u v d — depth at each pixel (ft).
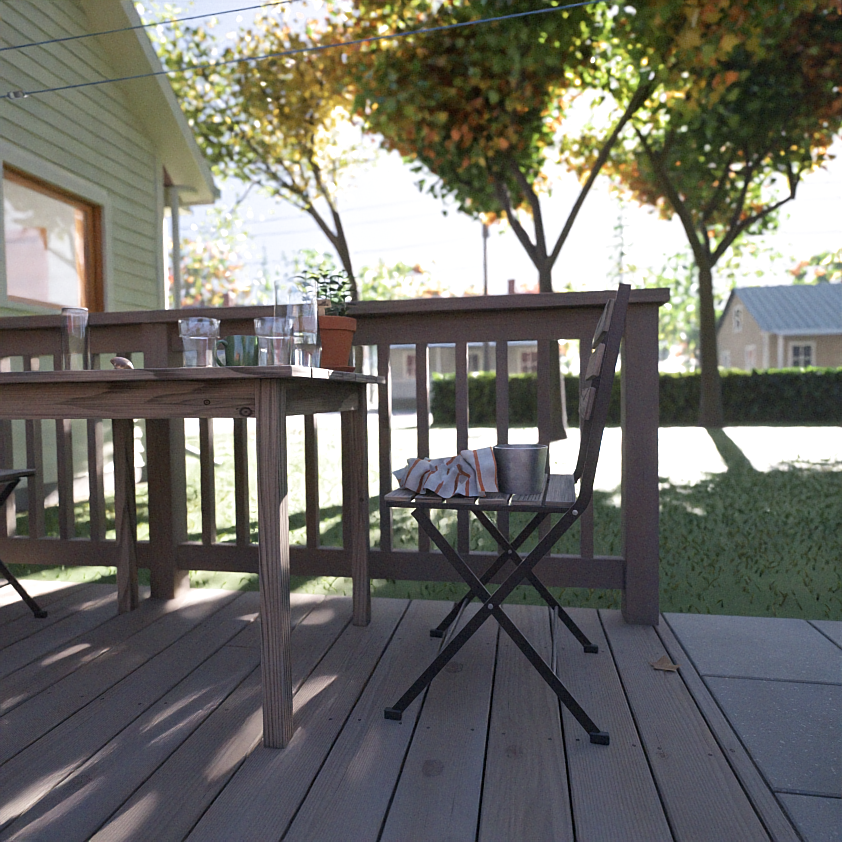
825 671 4.459
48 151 12.149
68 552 6.567
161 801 3.120
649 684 4.298
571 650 4.884
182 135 15.361
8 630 5.473
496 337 5.626
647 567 5.374
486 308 5.483
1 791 3.217
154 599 6.267
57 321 6.293
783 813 2.997
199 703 4.115
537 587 4.920
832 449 20.907
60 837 2.872
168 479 6.217
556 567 5.604
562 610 4.876
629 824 2.908
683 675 4.432
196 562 6.286
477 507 3.739
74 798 3.152
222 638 5.222
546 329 5.540
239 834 2.877
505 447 4.152
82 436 13.019
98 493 6.497
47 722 3.901
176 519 6.306
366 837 2.844
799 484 12.908
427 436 5.788
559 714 3.929
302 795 3.163
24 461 11.503
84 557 6.532
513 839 2.821
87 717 3.955
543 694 4.176
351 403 5.155
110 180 13.980
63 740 3.691
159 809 3.060
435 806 3.052
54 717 3.962
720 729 3.712
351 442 5.410
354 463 5.412
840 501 10.981
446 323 5.708
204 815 3.016
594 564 5.539
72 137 12.804
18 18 11.459
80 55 13.039
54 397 3.814
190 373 3.455
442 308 5.542
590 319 5.464
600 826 2.897
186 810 3.050
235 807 3.067
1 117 11.080
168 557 6.251
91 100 13.400
